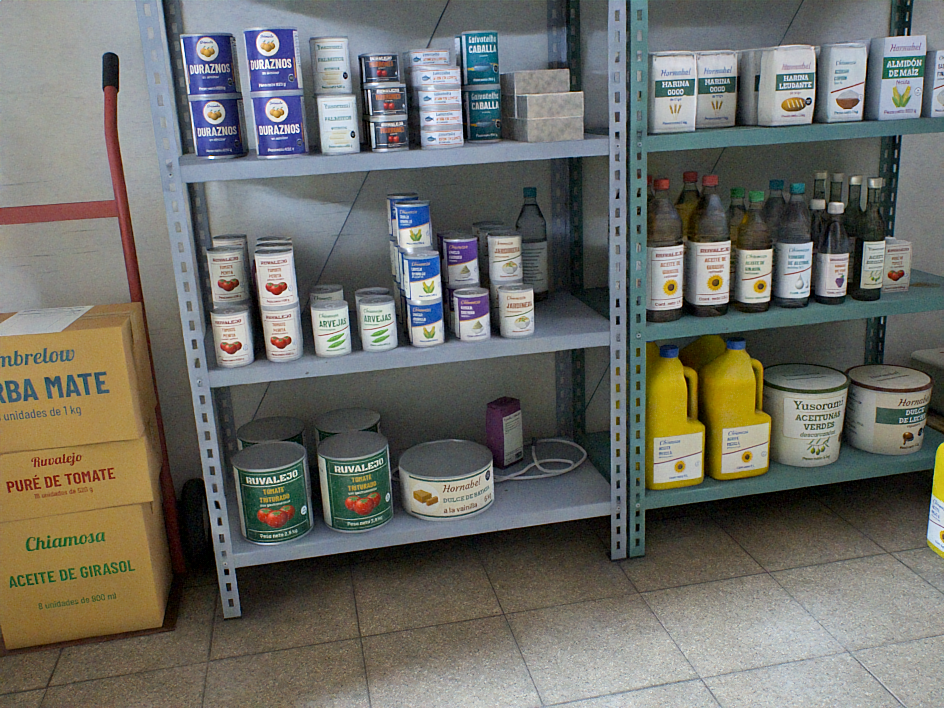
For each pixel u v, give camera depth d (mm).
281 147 1685
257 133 1695
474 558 2094
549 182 2217
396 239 2030
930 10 2297
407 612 1891
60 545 1782
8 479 1723
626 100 1793
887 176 2392
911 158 2398
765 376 2179
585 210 2255
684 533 2160
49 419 1709
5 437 1705
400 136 1723
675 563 2029
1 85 1920
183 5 1949
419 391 2295
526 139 1780
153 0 1555
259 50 1637
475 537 2193
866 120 1942
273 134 1678
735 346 2040
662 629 1788
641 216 1840
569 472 2172
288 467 1863
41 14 1899
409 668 1708
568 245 2236
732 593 1900
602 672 1667
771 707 1553
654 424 2002
